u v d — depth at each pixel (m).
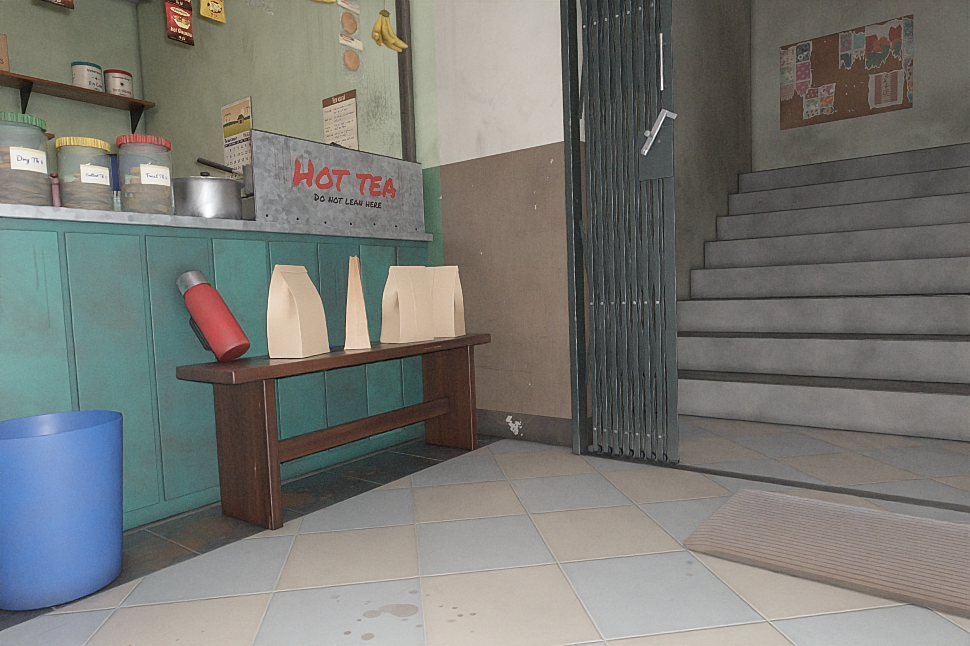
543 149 2.312
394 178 2.492
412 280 2.153
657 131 1.940
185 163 3.868
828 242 3.355
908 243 3.140
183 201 1.873
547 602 1.199
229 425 1.696
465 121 2.521
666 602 1.182
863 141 4.225
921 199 3.310
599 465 2.090
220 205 1.900
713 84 3.879
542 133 2.309
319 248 2.156
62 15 3.752
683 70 3.433
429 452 2.341
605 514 1.644
